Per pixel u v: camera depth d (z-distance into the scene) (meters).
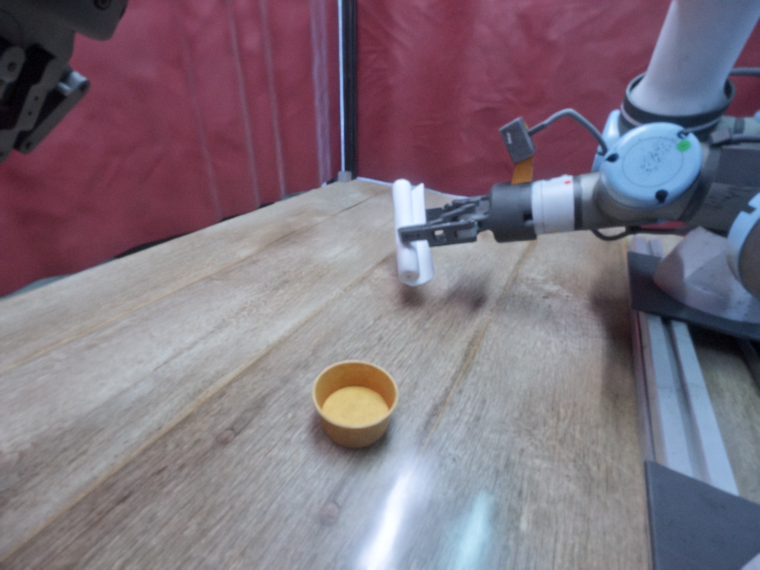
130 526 0.242
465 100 0.838
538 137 0.801
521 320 0.463
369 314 0.465
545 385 0.365
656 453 0.270
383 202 0.881
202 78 0.637
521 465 0.288
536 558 0.232
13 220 0.474
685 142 0.260
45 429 0.304
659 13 0.630
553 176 0.830
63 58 0.193
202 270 0.555
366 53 0.919
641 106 0.366
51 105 0.208
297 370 0.374
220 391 0.346
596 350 0.415
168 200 0.639
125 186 0.583
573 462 0.292
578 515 0.256
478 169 0.903
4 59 0.152
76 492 0.260
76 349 0.392
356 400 0.332
